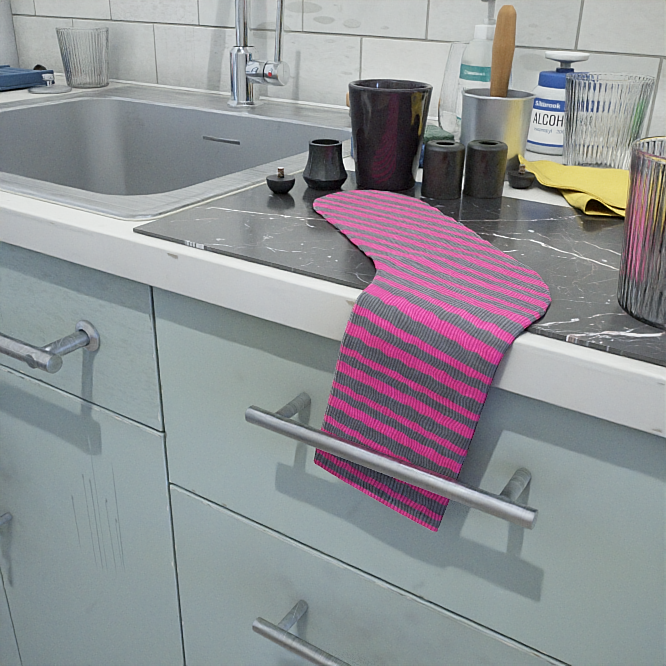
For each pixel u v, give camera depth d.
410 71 1.025
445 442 0.444
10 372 0.734
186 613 0.717
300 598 0.614
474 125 0.705
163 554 0.701
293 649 0.570
